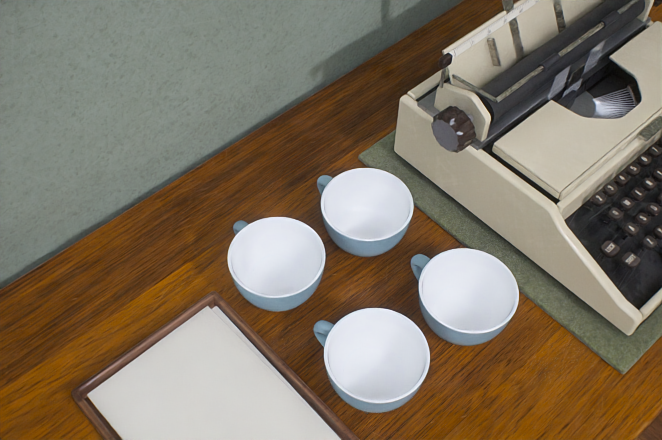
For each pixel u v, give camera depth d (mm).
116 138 853
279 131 977
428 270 800
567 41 858
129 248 871
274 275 844
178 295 837
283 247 849
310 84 1039
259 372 773
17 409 759
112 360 791
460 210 901
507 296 800
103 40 760
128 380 765
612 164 817
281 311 807
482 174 829
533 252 835
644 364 801
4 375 780
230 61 904
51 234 873
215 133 964
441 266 815
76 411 759
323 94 1016
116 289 840
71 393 748
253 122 1004
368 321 775
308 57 1001
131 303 830
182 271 855
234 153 954
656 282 814
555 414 767
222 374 771
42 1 689
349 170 865
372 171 868
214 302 821
